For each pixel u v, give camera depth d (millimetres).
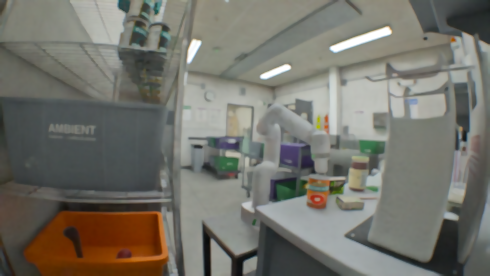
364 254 283
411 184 275
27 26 283
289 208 564
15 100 246
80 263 322
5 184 232
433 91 362
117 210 740
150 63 516
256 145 2807
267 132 739
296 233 401
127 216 697
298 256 433
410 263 211
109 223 648
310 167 2103
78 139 364
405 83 2595
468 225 152
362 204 517
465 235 151
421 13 812
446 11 255
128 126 428
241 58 4041
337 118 3940
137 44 433
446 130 209
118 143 419
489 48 272
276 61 4101
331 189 687
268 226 528
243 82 5886
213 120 5398
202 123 5235
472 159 226
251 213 730
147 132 455
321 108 4576
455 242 206
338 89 3975
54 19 429
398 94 2781
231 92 5679
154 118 459
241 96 5857
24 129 274
